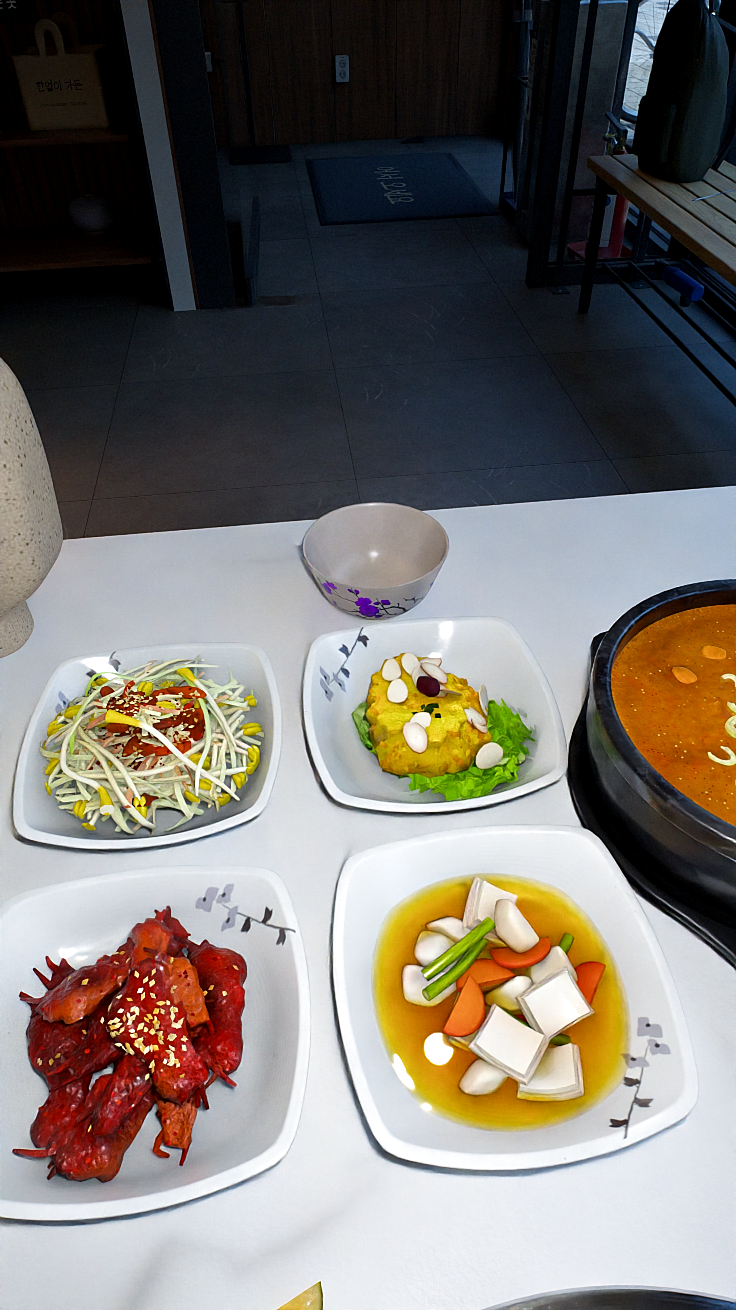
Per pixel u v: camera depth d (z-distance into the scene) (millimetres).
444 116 4793
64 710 468
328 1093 350
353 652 511
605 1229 313
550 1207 318
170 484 2101
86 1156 310
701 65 2196
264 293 3065
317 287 3097
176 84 2509
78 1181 311
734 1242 309
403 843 399
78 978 344
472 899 393
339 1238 313
